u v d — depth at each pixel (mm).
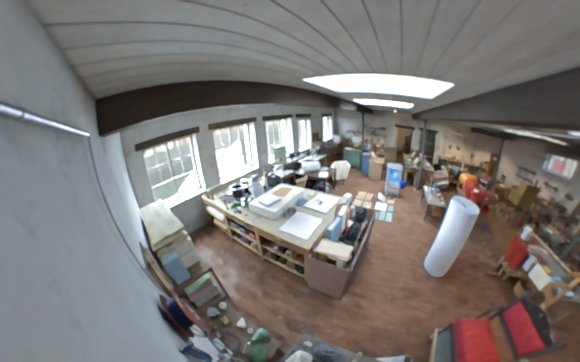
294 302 2121
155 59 481
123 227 701
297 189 3535
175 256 1484
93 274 157
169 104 1000
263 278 2622
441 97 1395
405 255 2567
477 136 4451
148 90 800
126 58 326
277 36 625
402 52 609
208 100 1299
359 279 2364
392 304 1686
